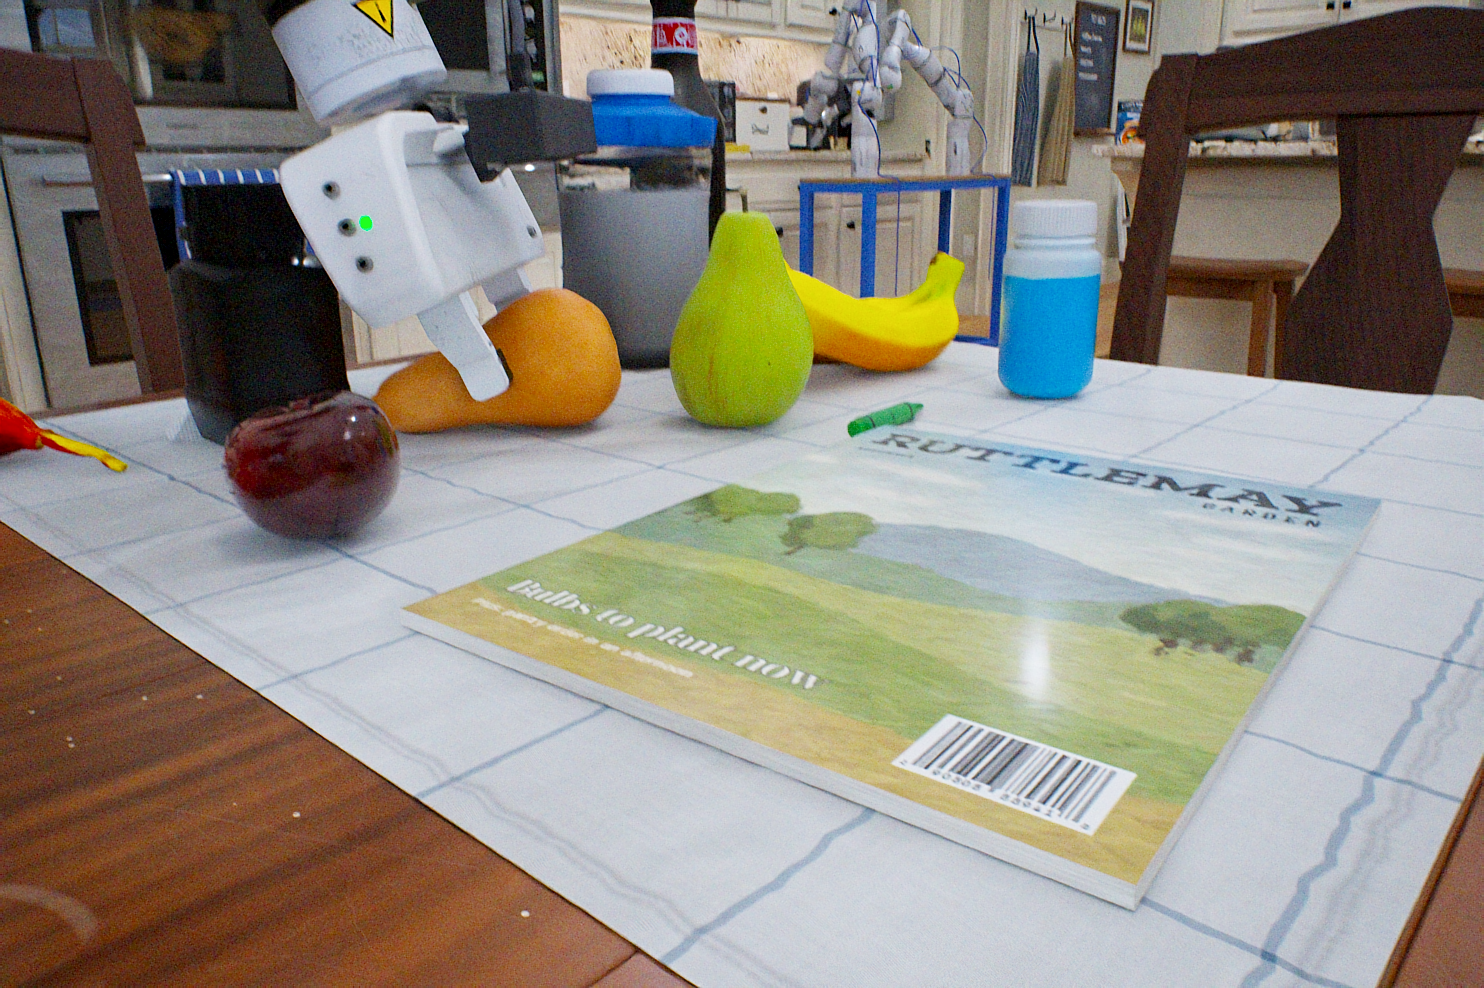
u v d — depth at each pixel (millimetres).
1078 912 189
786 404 518
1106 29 7320
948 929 185
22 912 193
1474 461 462
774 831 213
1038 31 6691
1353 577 337
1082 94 7240
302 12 457
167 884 200
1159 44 8014
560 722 255
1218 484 414
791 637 285
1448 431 512
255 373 485
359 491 357
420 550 369
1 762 242
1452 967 177
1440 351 869
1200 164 2983
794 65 5067
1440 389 2707
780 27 4498
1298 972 175
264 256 483
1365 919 187
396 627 307
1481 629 300
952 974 175
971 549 347
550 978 176
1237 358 3014
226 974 178
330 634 304
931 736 235
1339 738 244
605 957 181
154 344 945
